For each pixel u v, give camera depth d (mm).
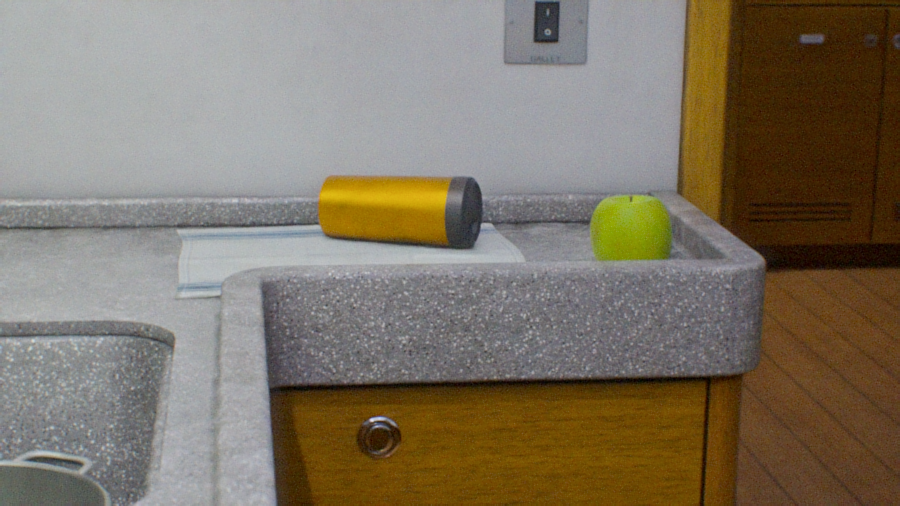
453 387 1434
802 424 3352
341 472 1438
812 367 3738
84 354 1333
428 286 1394
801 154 4561
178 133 1681
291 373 1396
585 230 1699
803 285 4476
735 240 1527
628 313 1423
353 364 1401
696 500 1488
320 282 1381
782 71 4500
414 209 1581
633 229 1491
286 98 1688
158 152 1683
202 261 1532
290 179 1707
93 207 1665
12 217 1657
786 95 4517
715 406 1470
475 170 1731
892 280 4548
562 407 1451
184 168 1690
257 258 1550
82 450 1348
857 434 3298
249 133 1691
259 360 1135
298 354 1393
